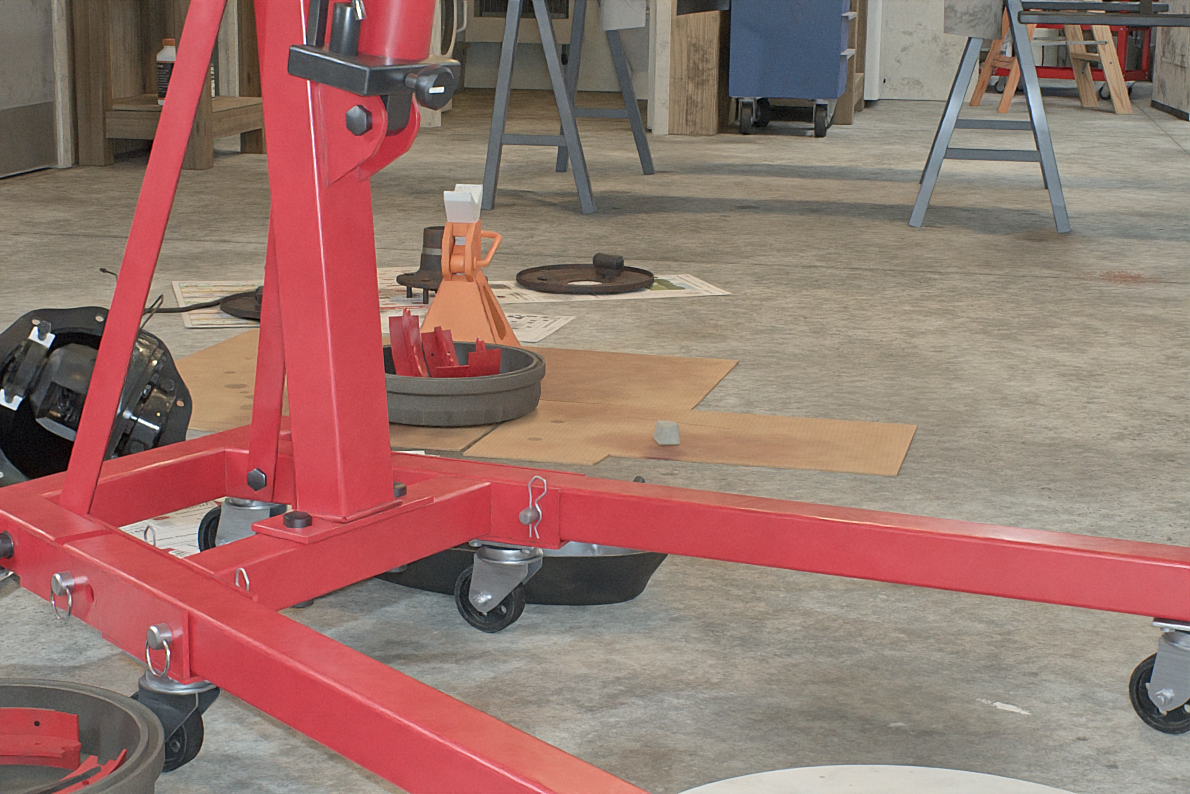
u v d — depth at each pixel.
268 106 1.855
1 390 2.497
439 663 2.058
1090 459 2.939
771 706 1.954
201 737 1.767
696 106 8.066
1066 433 3.098
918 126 8.691
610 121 8.706
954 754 1.843
